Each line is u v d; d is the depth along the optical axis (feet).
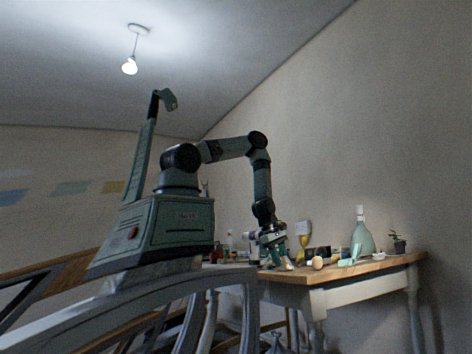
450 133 4.680
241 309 8.539
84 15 6.500
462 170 4.429
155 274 2.712
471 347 3.793
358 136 6.160
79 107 10.032
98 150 11.458
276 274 3.362
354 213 5.832
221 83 9.711
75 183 10.983
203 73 8.983
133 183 3.157
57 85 8.850
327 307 3.211
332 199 6.368
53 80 8.632
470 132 4.450
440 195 4.606
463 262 4.155
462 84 4.691
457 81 4.764
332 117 6.901
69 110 10.194
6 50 7.647
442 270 4.350
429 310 4.352
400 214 5.065
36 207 10.600
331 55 7.392
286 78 8.825
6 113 10.259
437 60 5.112
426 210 4.729
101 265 2.890
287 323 6.401
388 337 4.745
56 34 7.055
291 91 8.469
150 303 2.370
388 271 4.055
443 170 4.648
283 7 6.951
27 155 10.833
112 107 10.149
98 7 6.283
